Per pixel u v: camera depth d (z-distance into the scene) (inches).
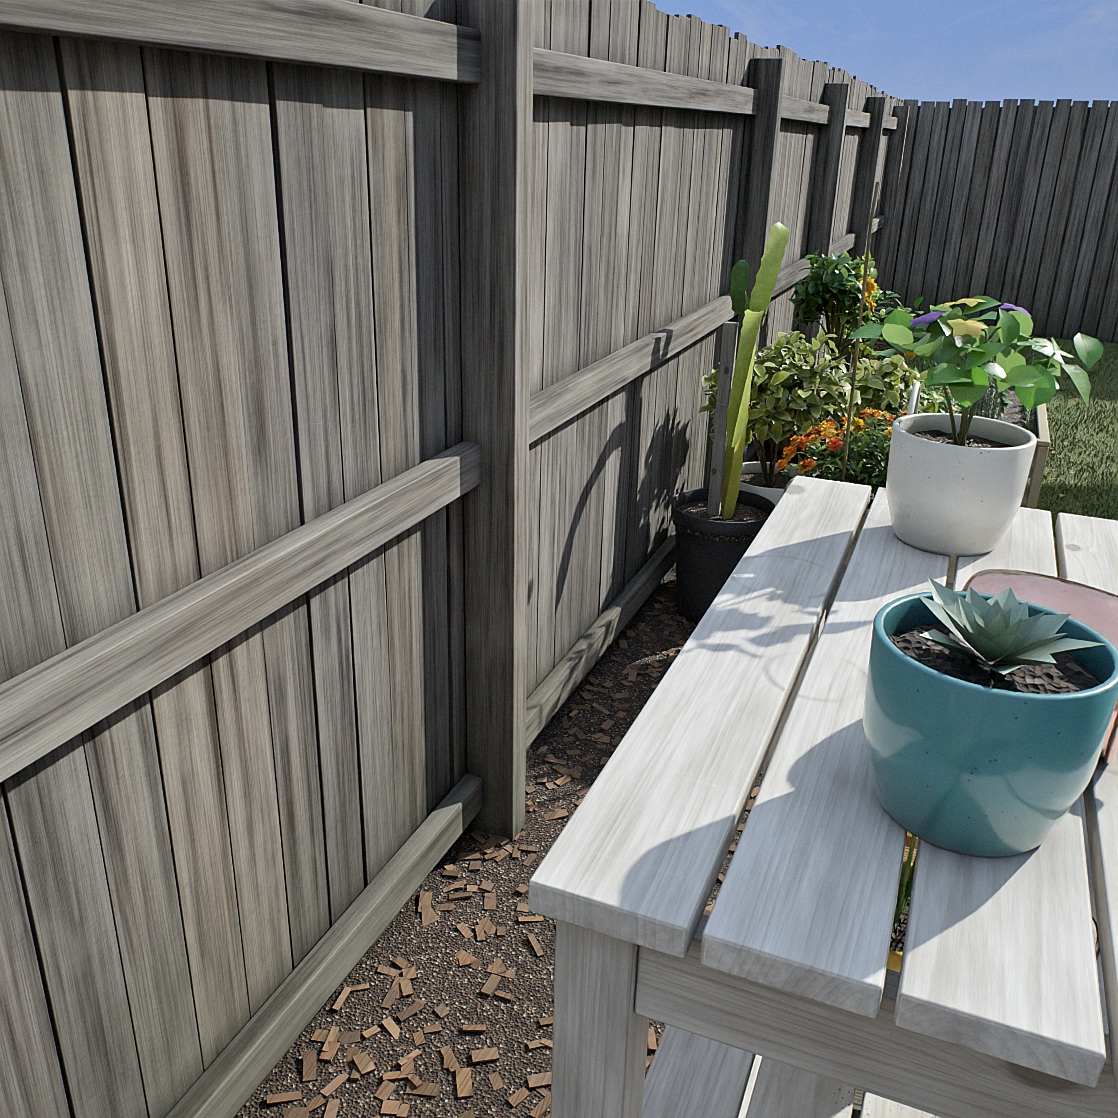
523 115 61.00
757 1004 18.03
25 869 40.26
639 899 17.89
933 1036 16.10
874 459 99.34
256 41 42.21
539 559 86.50
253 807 53.82
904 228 304.52
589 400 86.58
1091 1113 16.20
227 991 54.40
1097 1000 16.05
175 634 43.65
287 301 49.51
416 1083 59.01
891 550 33.48
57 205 36.60
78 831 42.52
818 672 25.69
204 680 48.36
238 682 50.86
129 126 38.84
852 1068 17.71
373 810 66.15
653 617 117.39
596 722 96.14
